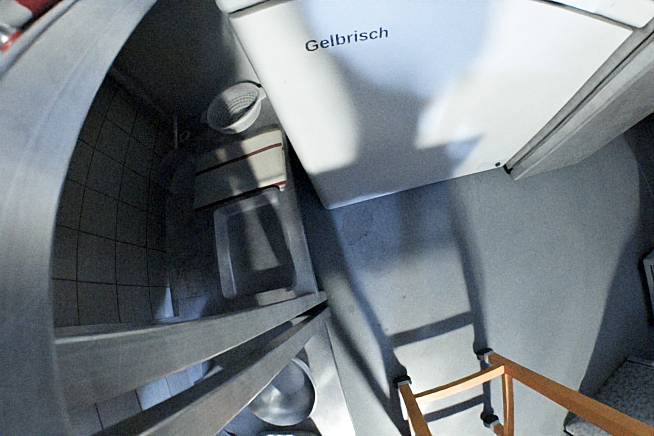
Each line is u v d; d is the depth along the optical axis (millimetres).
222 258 684
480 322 762
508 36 236
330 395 584
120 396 358
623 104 288
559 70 297
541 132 596
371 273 860
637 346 532
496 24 216
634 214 724
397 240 880
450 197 899
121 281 535
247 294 681
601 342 610
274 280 688
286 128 404
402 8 202
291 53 247
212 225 688
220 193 728
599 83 296
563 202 826
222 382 162
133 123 681
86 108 61
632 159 805
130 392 398
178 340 130
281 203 680
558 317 703
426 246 862
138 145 713
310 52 252
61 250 331
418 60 293
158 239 772
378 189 808
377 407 723
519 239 819
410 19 219
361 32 235
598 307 664
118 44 74
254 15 180
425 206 901
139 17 86
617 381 469
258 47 224
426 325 788
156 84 680
